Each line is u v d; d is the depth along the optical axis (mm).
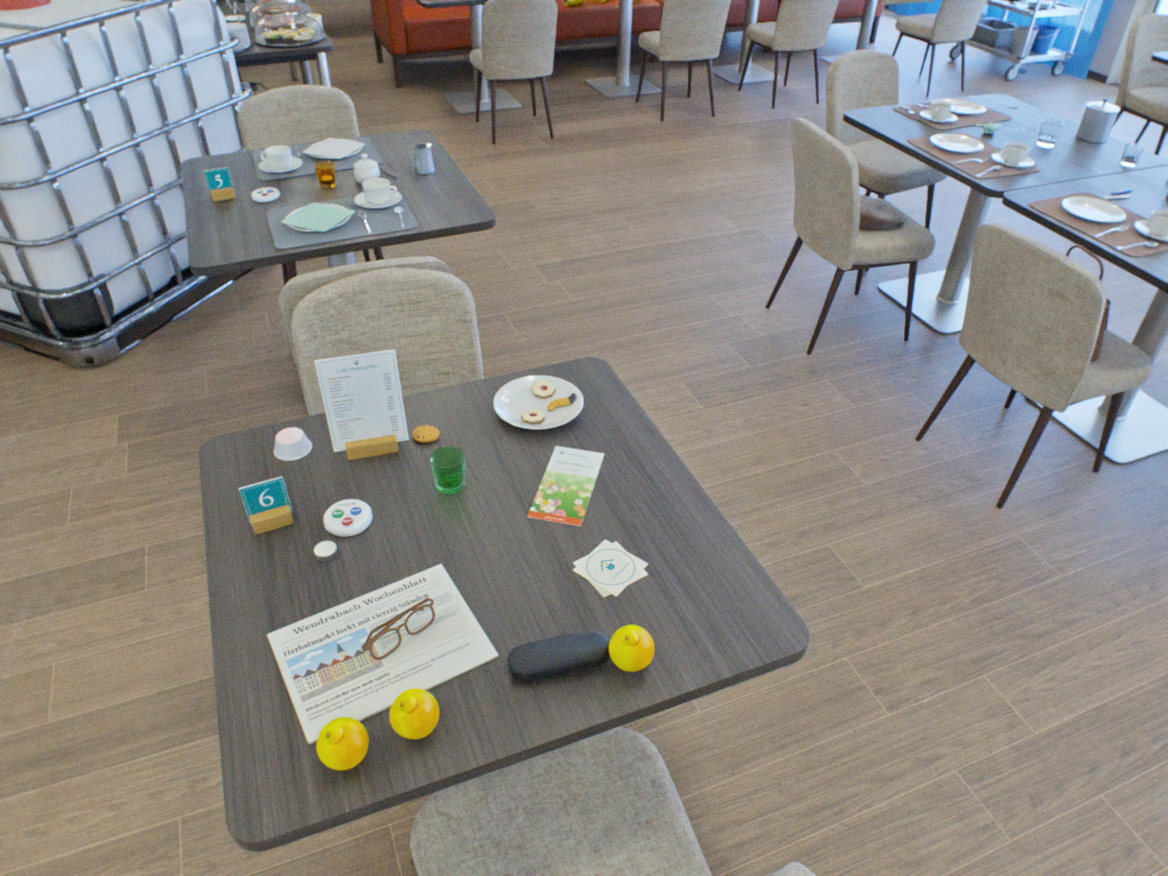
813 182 3047
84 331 3222
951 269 3577
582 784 1416
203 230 2449
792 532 2556
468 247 4041
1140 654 2209
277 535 1479
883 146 3902
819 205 3075
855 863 1773
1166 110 4557
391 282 2028
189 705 2049
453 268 3869
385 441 1640
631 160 4982
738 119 5618
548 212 4374
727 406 3059
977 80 6515
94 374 3162
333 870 1746
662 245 4089
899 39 6200
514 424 1709
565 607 1363
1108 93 6346
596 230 4211
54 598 2304
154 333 3396
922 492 2707
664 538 1489
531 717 1203
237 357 3265
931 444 2903
